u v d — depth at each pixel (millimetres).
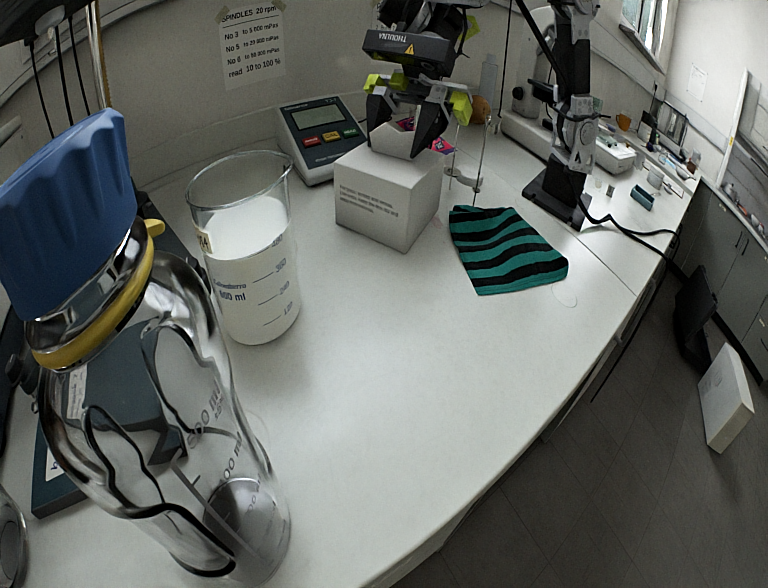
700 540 745
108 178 52
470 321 320
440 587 855
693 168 1349
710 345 1582
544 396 264
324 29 604
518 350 298
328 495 206
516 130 712
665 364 1461
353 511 200
